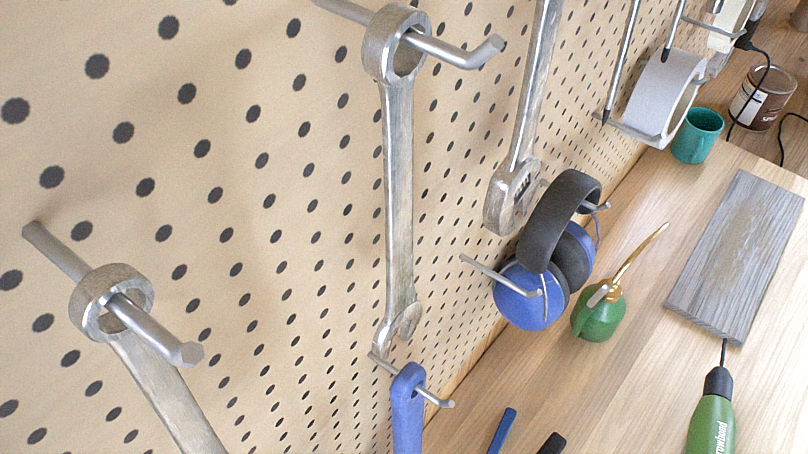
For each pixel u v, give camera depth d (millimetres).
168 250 245
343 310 416
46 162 182
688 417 1014
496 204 406
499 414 1003
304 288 354
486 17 363
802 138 1539
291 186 291
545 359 1067
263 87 241
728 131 1542
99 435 270
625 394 1034
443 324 645
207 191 246
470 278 637
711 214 1288
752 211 1274
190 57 205
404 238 305
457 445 969
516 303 672
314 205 317
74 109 180
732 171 1369
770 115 1502
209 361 312
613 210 1283
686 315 1123
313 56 255
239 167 254
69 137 184
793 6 1916
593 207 602
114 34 178
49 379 228
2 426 221
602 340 1084
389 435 706
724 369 1016
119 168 205
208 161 237
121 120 196
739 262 1191
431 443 970
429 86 350
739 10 847
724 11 857
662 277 1184
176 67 202
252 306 319
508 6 379
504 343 1083
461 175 464
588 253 694
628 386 1043
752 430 1005
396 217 287
